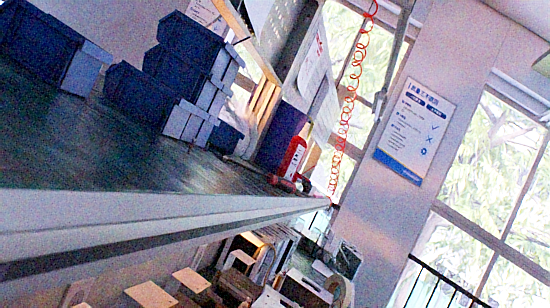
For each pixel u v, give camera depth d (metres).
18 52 0.650
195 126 1.032
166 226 0.510
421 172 5.047
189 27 0.992
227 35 5.462
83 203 0.335
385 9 5.343
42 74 0.642
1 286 0.279
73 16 5.774
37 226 0.293
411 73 5.118
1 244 0.263
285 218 1.477
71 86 0.662
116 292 1.072
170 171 0.595
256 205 0.952
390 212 5.082
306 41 1.922
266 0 1.451
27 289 0.307
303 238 3.595
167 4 5.588
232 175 0.986
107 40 5.685
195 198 0.570
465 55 5.039
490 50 5.001
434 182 5.027
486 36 5.014
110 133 0.582
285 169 1.754
